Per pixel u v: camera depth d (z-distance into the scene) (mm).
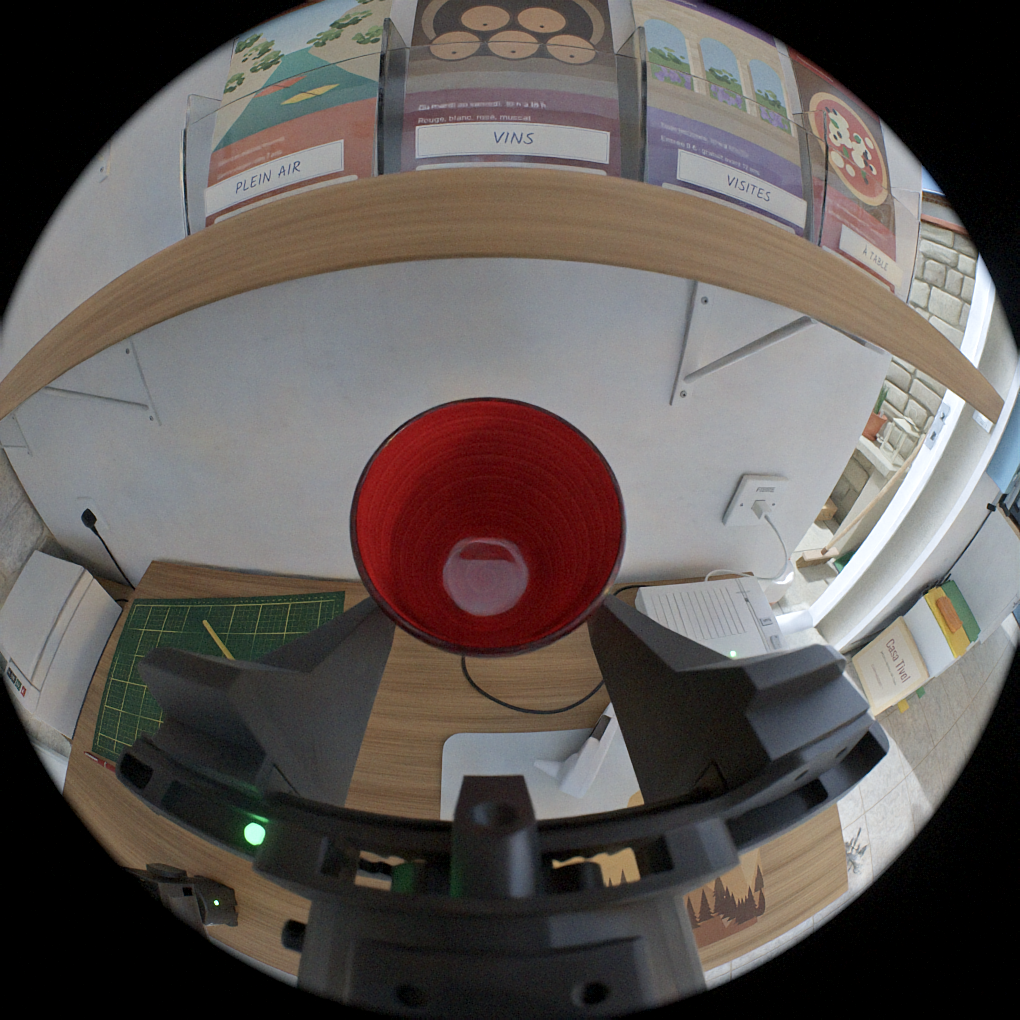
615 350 299
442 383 319
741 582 445
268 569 496
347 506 412
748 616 401
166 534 448
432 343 293
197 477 374
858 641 977
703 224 60
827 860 141
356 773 290
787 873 153
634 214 60
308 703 62
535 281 260
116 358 247
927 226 501
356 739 81
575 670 397
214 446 346
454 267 251
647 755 73
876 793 502
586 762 275
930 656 590
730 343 287
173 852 139
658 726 71
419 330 285
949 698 610
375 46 68
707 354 297
